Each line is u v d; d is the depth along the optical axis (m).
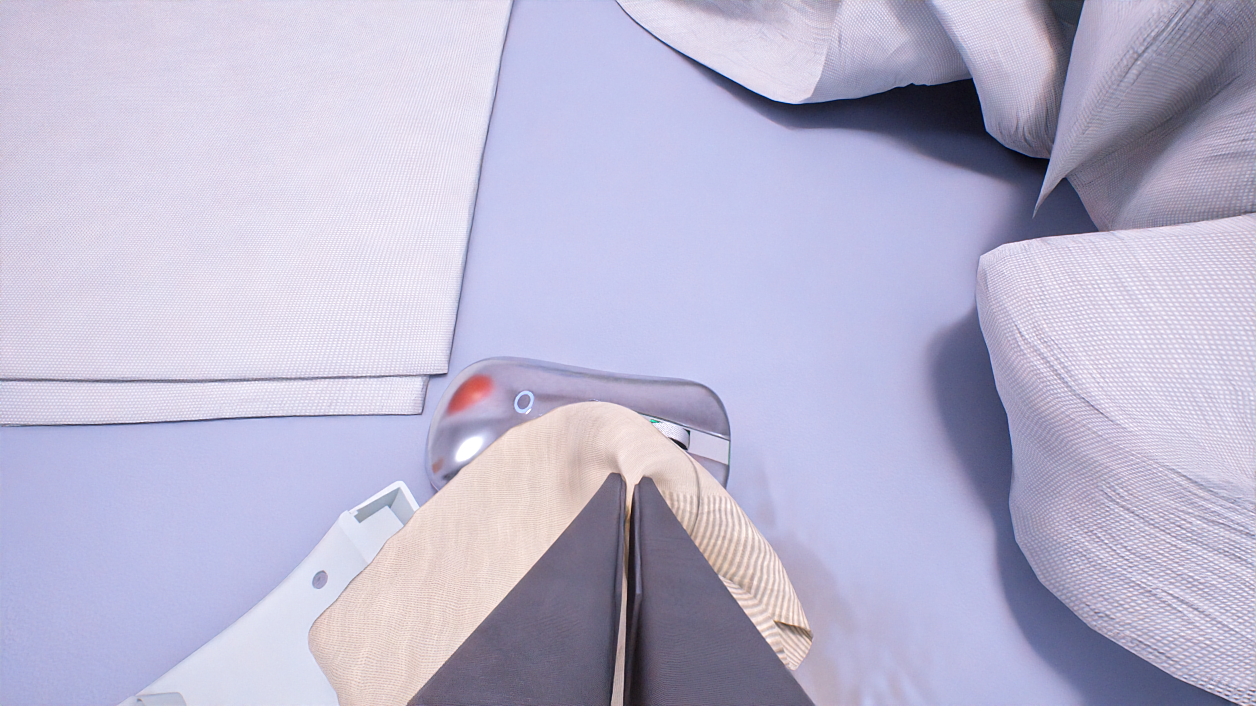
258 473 0.243
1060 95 0.339
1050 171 0.268
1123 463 0.184
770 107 0.416
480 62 0.437
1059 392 0.196
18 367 0.264
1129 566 0.183
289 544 0.226
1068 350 0.198
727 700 0.077
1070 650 0.210
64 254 0.308
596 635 0.090
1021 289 0.216
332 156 0.364
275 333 0.279
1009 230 0.344
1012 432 0.228
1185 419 0.181
